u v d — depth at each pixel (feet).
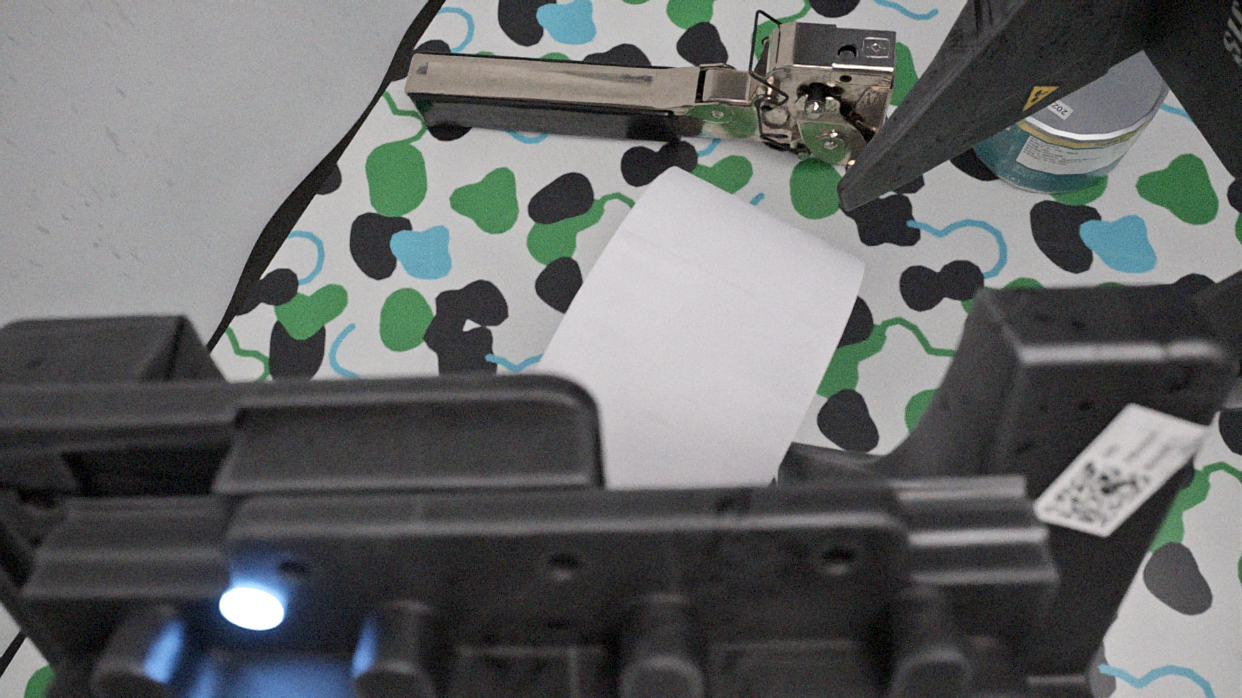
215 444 0.251
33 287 1.196
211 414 0.248
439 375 0.256
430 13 2.229
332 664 0.246
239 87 1.389
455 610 0.236
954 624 0.225
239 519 0.222
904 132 0.678
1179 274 1.412
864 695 0.233
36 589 0.235
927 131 0.692
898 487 0.249
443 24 1.697
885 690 0.229
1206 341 0.260
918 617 0.225
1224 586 1.273
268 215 1.605
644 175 1.560
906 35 1.587
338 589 0.230
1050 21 0.622
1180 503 1.313
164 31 1.226
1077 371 0.262
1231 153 0.664
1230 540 1.290
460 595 0.232
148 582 0.236
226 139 1.428
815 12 1.620
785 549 0.220
